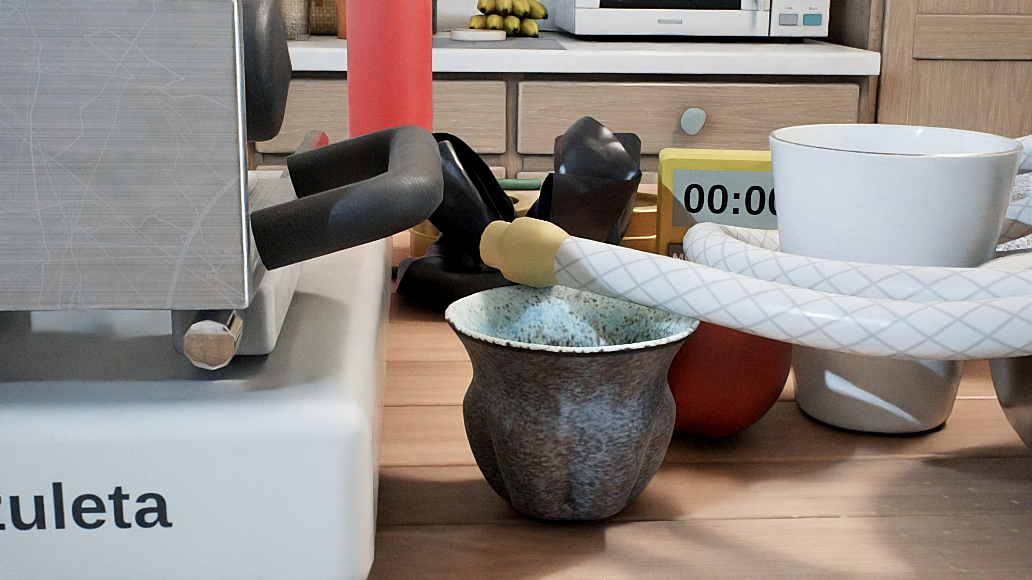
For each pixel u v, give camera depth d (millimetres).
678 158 636
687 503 403
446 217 617
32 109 272
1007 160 434
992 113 2484
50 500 293
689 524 388
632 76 2318
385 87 852
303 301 384
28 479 292
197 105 274
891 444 455
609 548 371
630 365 359
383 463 432
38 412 292
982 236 440
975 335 338
